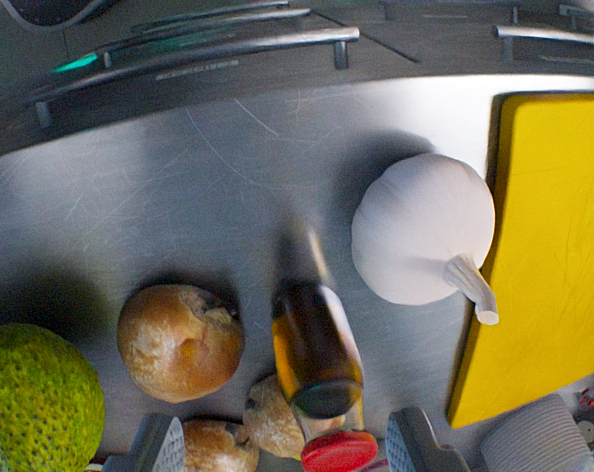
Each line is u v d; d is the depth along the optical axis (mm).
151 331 280
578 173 290
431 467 94
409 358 404
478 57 396
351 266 331
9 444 212
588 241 333
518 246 320
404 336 385
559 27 666
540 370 437
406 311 367
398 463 109
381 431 478
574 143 275
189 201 284
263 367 381
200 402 400
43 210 270
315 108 261
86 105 396
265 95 253
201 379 291
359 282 341
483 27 586
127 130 251
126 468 94
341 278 336
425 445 104
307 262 323
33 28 724
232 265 316
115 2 872
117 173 265
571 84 269
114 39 995
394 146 282
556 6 1060
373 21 644
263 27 684
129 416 404
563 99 258
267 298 337
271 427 355
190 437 388
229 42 320
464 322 389
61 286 306
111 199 274
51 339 282
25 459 213
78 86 315
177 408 402
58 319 323
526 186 289
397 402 446
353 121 269
